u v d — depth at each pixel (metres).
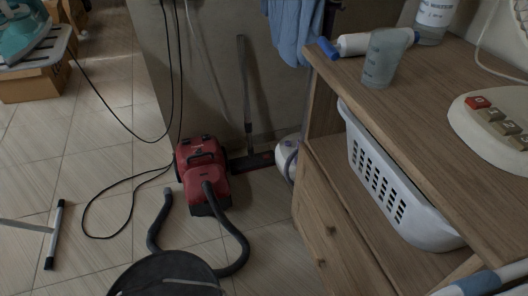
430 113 0.554
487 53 0.716
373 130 0.544
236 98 1.514
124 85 2.274
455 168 0.457
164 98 1.391
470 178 0.443
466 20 0.776
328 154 0.935
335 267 0.935
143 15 1.117
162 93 1.369
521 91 0.536
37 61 0.746
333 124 0.968
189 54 1.277
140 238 1.355
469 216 0.396
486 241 0.371
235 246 1.320
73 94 2.196
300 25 0.846
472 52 0.721
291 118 1.731
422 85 0.621
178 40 1.193
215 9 1.178
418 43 0.759
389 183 0.681
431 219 0.541
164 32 1.182
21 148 1.790
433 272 0.668
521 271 0.339
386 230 0.744
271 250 1.304
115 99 2.142
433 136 0.509
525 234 0.377
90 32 2.983
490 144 0.450
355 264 0.806
